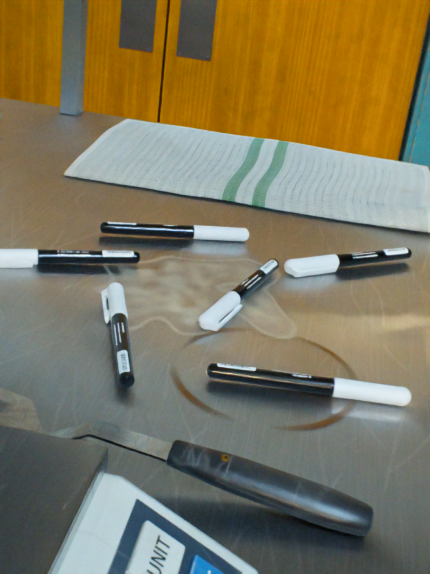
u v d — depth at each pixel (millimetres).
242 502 469
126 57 2434
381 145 2415
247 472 457
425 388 600
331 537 452
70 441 365
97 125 1090
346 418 555
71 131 1054
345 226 868
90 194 867
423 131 2309
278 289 717
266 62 2373
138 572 333
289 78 2381
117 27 2403
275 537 448
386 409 570
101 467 357
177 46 2396
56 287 674
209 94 2438
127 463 488
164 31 2386
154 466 489
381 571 434
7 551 304
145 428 520
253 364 603
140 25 2389
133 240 775
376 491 491
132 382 552
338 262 761
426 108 2282
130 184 898
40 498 331
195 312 663
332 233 847
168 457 462
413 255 819
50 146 992
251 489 453
